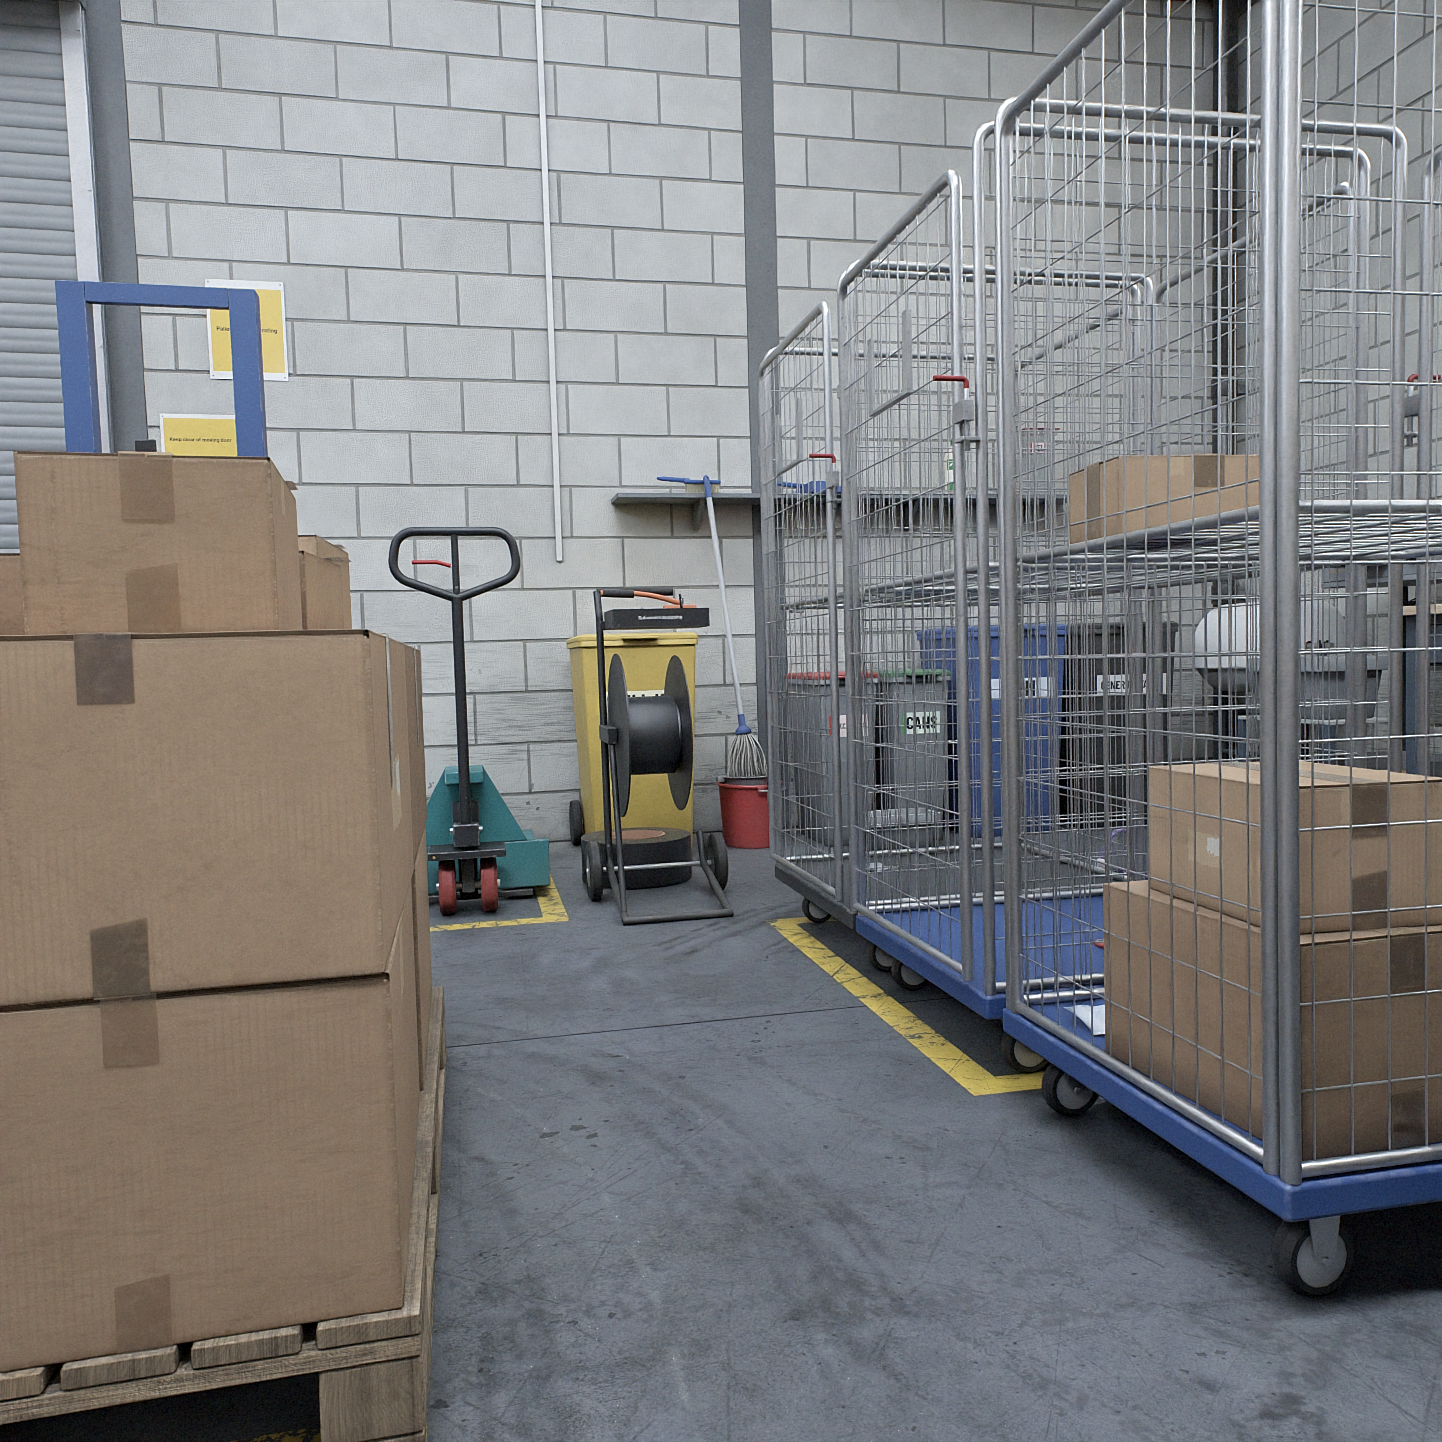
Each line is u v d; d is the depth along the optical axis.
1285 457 1.260
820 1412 1.193
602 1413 1.202
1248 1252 1.487
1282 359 1.257
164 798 1.074
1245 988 1.371
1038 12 5.412
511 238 4.934
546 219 4.947
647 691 4.518
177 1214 1.095
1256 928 1.421
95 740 1.059
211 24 4.644
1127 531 1.677
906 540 5.393
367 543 4.862
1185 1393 1.211
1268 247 1.271
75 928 1.063
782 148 5.175
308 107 4.737
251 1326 1.115
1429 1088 1.393
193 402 4.690
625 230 5.038
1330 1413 1.176
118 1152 1.081
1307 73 5.150
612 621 3.601
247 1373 1.107
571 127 4.969
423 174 4.845
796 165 5.193
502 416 4.959
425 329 4.874
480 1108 2.036
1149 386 2.801
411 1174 1.390
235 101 4.676
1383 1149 1.380
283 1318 1.122
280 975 1.103
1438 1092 1.397
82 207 4.513
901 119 5.290
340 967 1.115
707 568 5.187
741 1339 1.324
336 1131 1.125
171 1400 1.249
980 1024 2.419
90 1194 1.077
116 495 1.128
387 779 1.262
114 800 1.065
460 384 4.919
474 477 4.945
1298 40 1.234
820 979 2.791
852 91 5.238
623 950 3.128
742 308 5.168
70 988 1.065
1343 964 1.354
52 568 1.116
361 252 4.805
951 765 5.055
